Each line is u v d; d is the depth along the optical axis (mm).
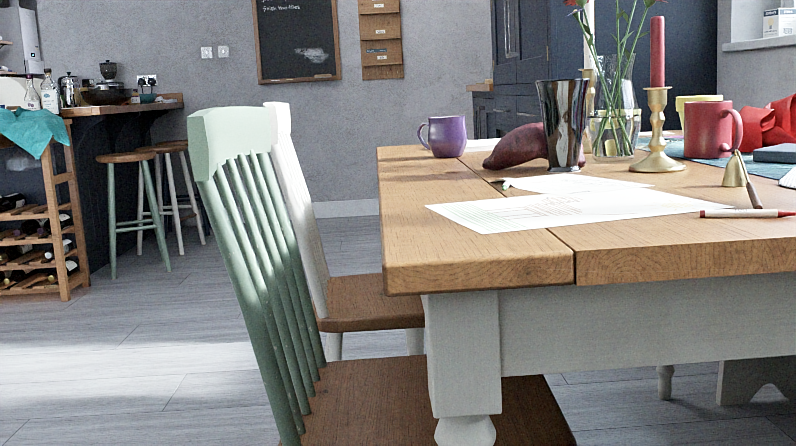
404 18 5295
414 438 964
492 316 706
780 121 1353
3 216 3446
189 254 4470
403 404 1071
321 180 5483
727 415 1955
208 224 5333
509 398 1070
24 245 3662
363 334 2804
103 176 4391
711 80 2616
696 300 721
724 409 1992
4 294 3513
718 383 2024
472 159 1512
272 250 1076
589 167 1259
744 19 2482
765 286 721
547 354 725
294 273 1212
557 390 2189
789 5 2404
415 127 5438
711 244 649
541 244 678
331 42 5297
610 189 984
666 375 2054
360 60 5337
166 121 5365
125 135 4825
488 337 710
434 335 708
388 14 5273
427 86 5388
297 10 5249
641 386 2179
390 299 1619
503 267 646
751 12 2478
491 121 4189
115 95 4228
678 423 1929
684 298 720
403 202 982
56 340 2930
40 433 2081
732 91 2510
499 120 3744
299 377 1044
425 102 5408
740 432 1856
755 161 1206
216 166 911
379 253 4199
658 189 970
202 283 3734
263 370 899
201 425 2086
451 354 712
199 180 826
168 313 3229
